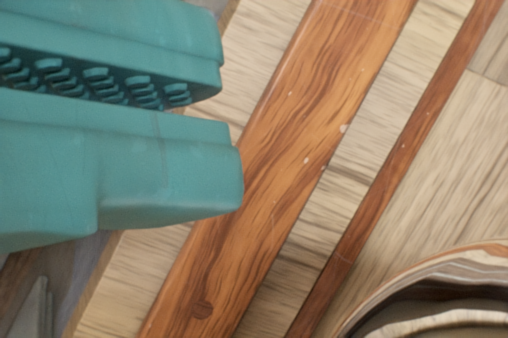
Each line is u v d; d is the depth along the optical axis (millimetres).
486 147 512
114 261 498
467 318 180
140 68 128
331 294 525
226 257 497
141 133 126
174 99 144
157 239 497
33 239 111
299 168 485
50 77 121
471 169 516
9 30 108
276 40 468
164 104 150
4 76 119
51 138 109
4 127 103
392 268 530
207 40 142
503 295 180
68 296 664
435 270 200
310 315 528
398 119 493
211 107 476
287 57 466
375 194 507
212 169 137
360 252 524
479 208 525
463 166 514
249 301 510
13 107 106
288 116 475
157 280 506
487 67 507
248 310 520
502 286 183
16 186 104
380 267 529
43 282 829
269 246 499
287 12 464
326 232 510
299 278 517
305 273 517
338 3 458
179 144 132
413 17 474
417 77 486
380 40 467
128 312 510
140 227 143
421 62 483
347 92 475
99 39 122
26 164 105
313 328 531
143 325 508
